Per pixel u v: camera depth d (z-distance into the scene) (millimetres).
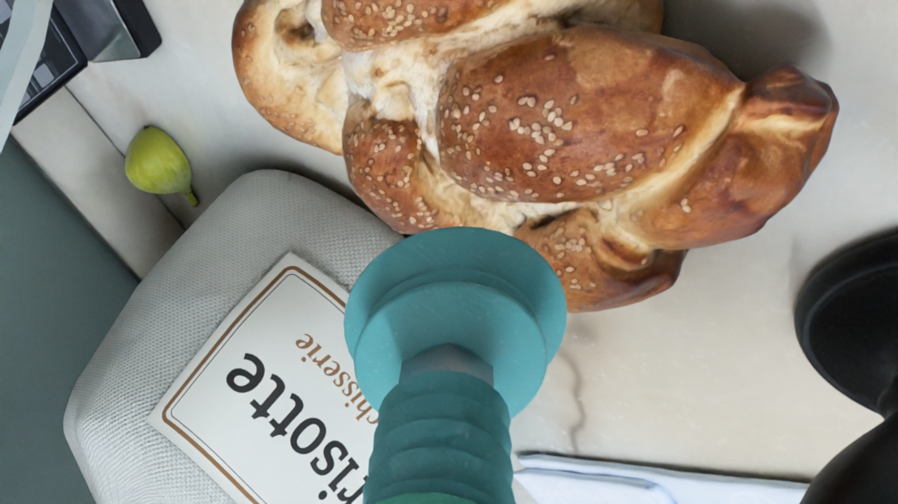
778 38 215
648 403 378
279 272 386
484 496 71
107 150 569
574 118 211
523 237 272
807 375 299
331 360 377
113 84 501
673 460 401
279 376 372
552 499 496
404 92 259
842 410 300
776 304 283
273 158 439
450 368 91
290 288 381
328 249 391
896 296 236
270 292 381
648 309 329
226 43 386
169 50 426
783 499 349
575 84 208
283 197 411
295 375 373
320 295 381
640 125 206
